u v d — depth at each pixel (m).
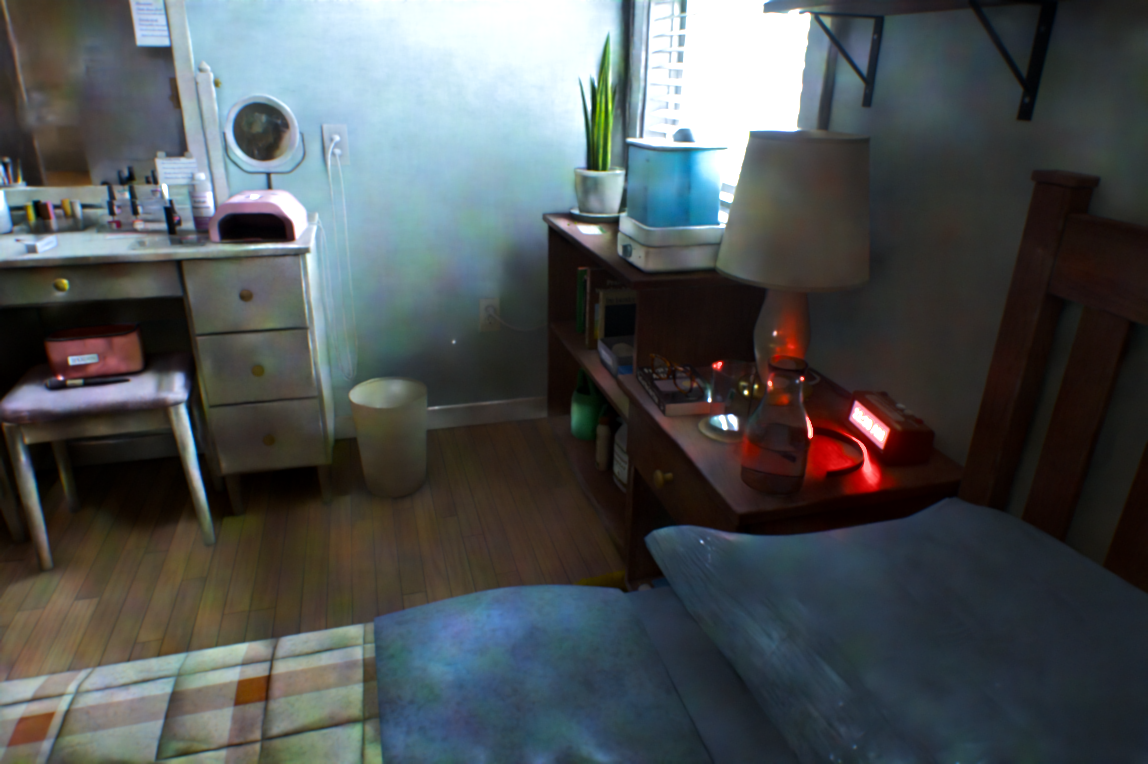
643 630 0.815
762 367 1.324
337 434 2.466
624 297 2.062
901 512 1.092
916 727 0.563
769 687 0.667
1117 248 0.814
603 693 0.728
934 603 0.674
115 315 2.123
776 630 0.697
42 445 2.015
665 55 2.196
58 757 0.636
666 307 1.577
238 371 1.855
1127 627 0.649
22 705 0.681
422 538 1.962
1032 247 0.917
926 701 0.579
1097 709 0.564
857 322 1.353
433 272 2.363
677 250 1.569
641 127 2.270
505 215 2.360
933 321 1.168
